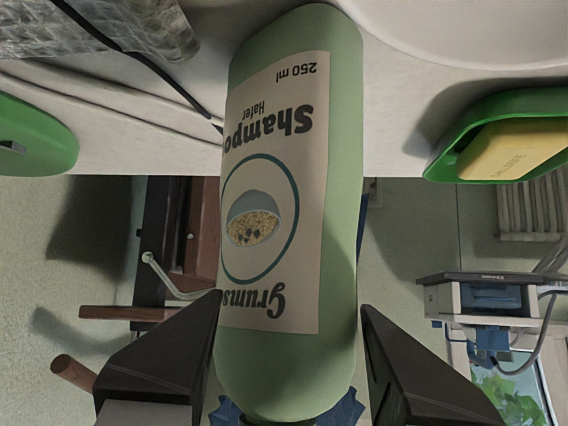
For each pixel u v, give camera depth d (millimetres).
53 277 609
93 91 259
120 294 810
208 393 1461
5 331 524
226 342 166
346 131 163
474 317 1243
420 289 1803
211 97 260
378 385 134
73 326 660
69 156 325
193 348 123
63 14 181
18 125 272
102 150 363
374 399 137
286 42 171
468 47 122
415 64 216
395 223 1877
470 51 122
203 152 356
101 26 186
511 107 221
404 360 130
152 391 105
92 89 257
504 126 242
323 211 152
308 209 151
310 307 144
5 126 270
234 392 161
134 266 866
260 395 149
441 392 117
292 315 144
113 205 776
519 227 1725
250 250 164
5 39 199
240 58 195
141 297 539
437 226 1855
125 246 826
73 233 655
